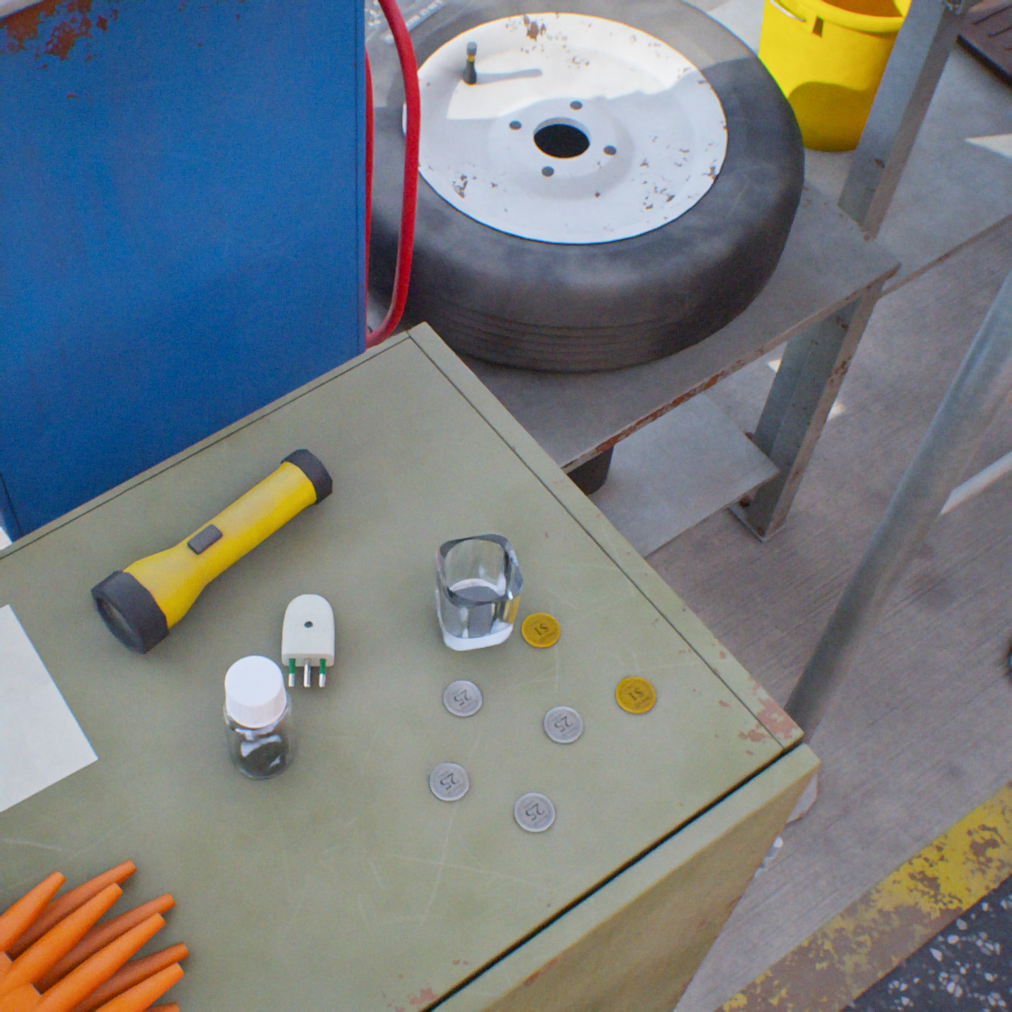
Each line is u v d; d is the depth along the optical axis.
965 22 2.135
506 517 1.038
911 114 1.578
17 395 1.165
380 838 0.916
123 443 1.290
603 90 1.627
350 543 1.023
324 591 1.004
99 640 0.980
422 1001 0.867
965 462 1.284
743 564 2.039
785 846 1.835
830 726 1.919
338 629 0.989
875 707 1.934
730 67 1.600
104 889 0.873
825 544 2.059
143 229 1.118
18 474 1.235
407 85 1.202
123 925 0.873
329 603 0.999
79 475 1.285
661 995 1.282
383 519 1.034
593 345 1.480
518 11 1.644
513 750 0.948
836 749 1.903
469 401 1.088
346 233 1.268
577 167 1.556
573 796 0.934
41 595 0.996
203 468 1.052
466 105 1.605
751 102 1.574
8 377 1.145
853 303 1.667
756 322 1.583
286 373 1.361
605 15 1.645
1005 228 2.367
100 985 0.854
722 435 1.965
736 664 0.984
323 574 1.010
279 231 1.214
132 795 0.926
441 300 1.474
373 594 1.003
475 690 0.967
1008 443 2.154
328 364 1.391
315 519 1.032
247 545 0.992
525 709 0.963
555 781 0.939
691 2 2.620
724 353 1.561
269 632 0.987
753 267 1.492
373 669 0.975
